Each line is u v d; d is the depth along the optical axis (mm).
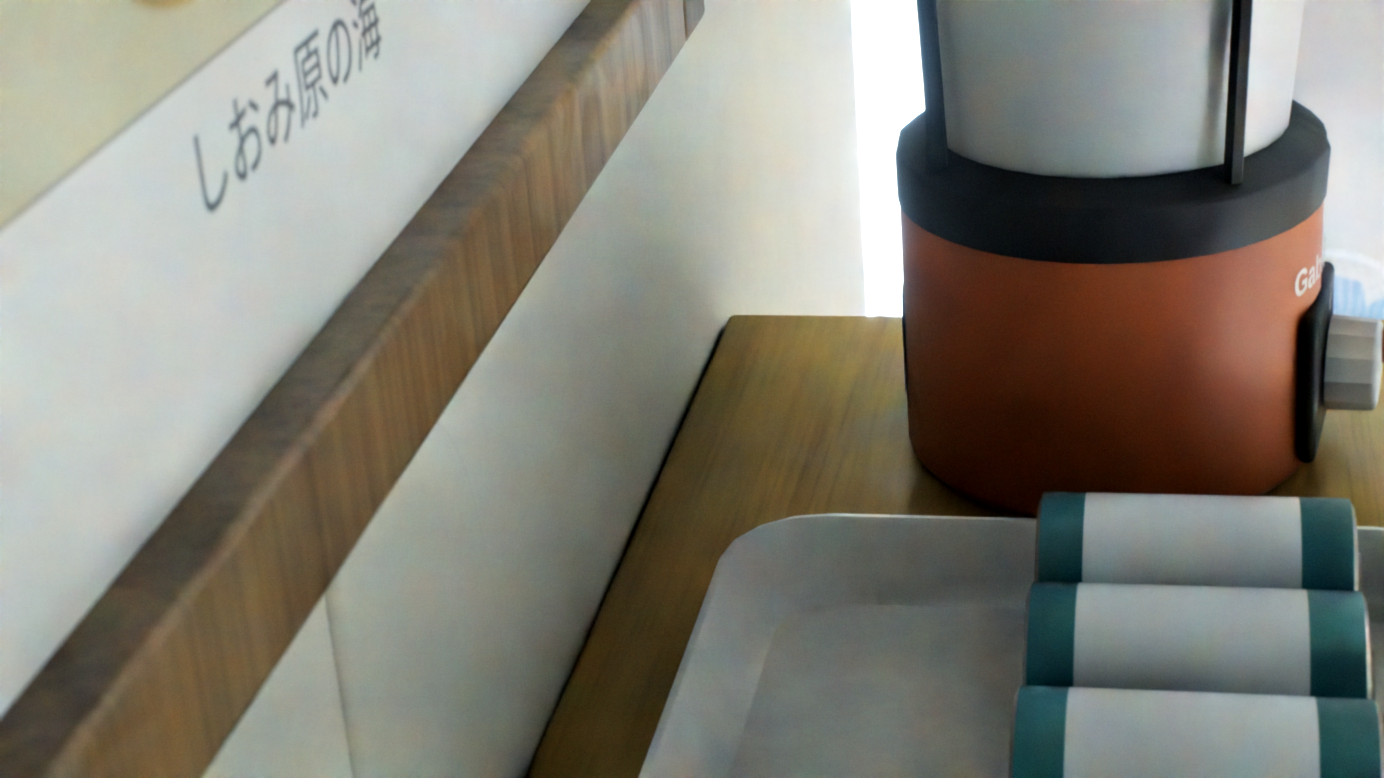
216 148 284
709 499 553
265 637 276
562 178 405
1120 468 517
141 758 244
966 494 541
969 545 493
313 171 316
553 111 401
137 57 263
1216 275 501
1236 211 495
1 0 233
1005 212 501
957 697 460
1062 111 493
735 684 466
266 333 301
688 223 605
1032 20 487
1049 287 504
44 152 242
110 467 258
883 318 642
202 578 259
